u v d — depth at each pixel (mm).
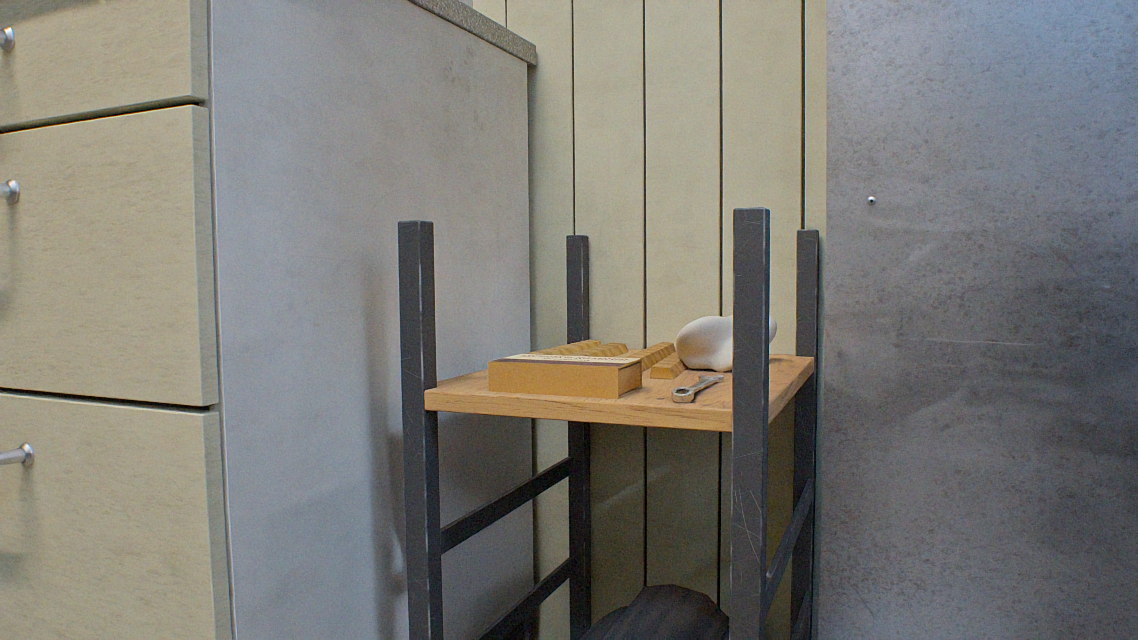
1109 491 805
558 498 1098
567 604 1104
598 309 1055
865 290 890
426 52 825
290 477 652
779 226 955
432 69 837
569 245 1035
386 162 766
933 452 873
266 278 624
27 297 644
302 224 660
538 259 1085
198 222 563
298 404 660
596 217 1047
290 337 650
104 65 588
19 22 627
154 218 576
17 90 633
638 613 899
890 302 880
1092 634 819
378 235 757
